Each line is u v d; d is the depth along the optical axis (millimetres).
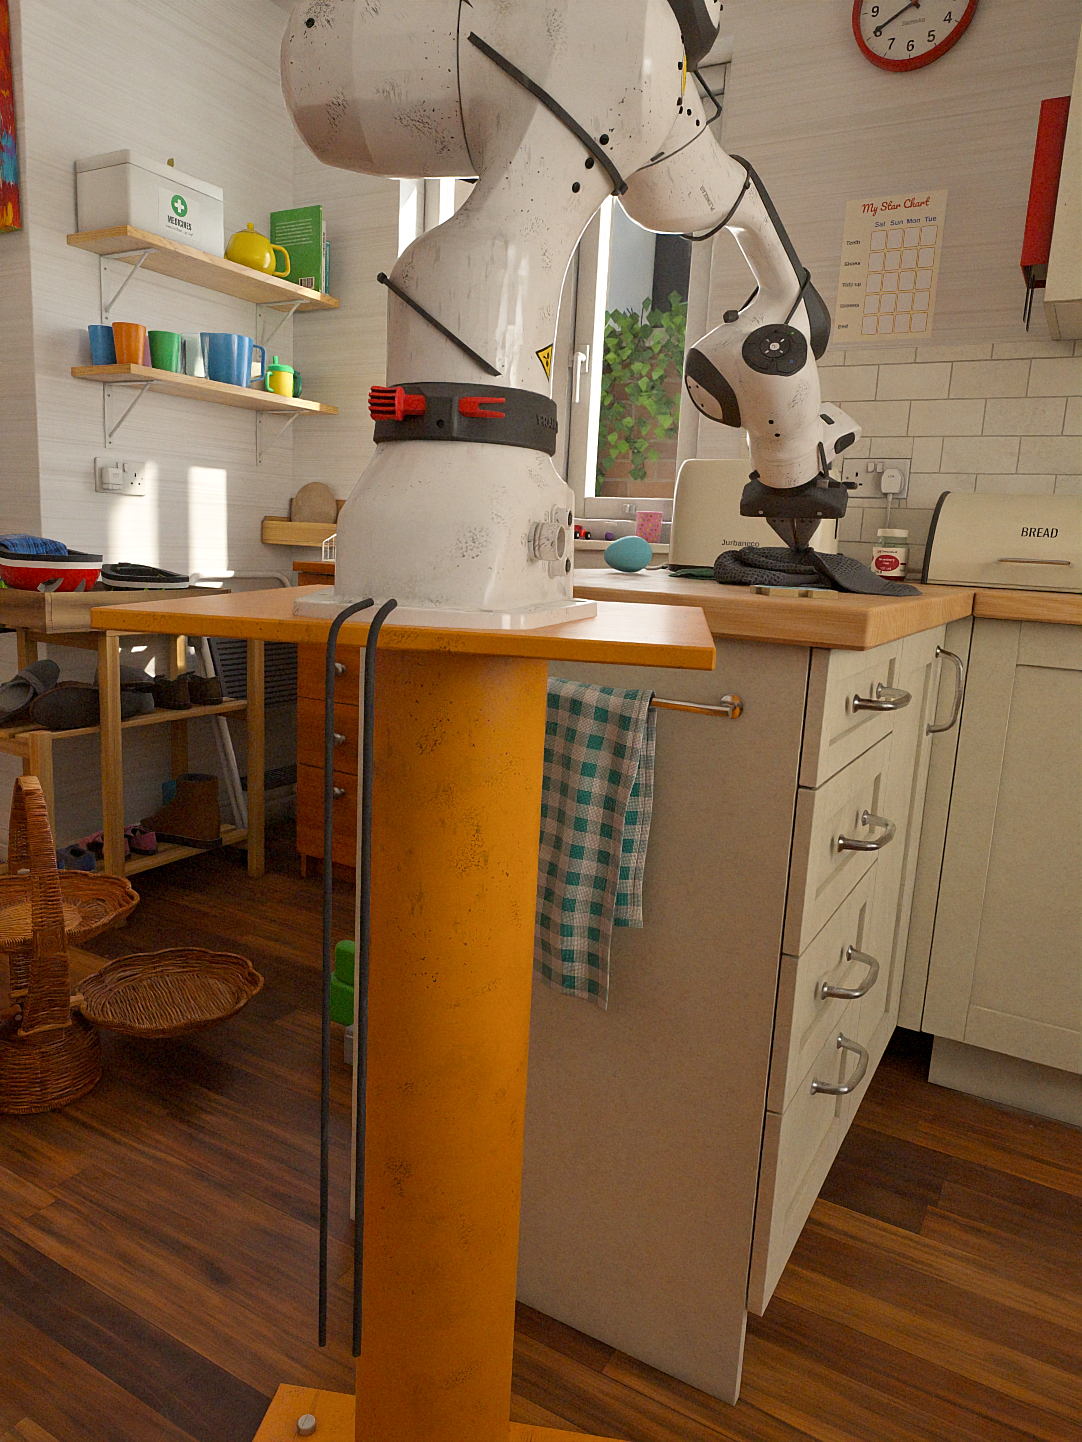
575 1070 1139
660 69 566
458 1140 682
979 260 2037
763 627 934
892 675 1254
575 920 1043
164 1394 1071
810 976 1049
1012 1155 1585
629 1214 1128
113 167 2231
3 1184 1392
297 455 3022
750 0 2194
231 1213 1358
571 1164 1160
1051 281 1697
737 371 1072
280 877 2667
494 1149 698
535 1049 1164
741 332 1098
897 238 2107
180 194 2333
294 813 3204
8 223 2205
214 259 2422
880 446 2175
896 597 1159
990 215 2017
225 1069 1715
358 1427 761
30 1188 1387
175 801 2510
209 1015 1702
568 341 2642
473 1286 710
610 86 563
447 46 566
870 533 2210
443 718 627
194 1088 1653
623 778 997
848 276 2166
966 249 2046
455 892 648
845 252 2163
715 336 1124
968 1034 1690
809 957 1031
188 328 2641
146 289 2515
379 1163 700
